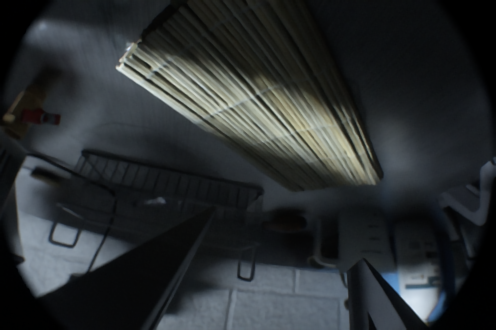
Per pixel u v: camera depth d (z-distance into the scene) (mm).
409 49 112
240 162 258
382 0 93
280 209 405
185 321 438
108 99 183
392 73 128
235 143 205
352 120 159
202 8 102
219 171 288
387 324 56
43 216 424
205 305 464
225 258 503
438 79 124
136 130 223
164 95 155
